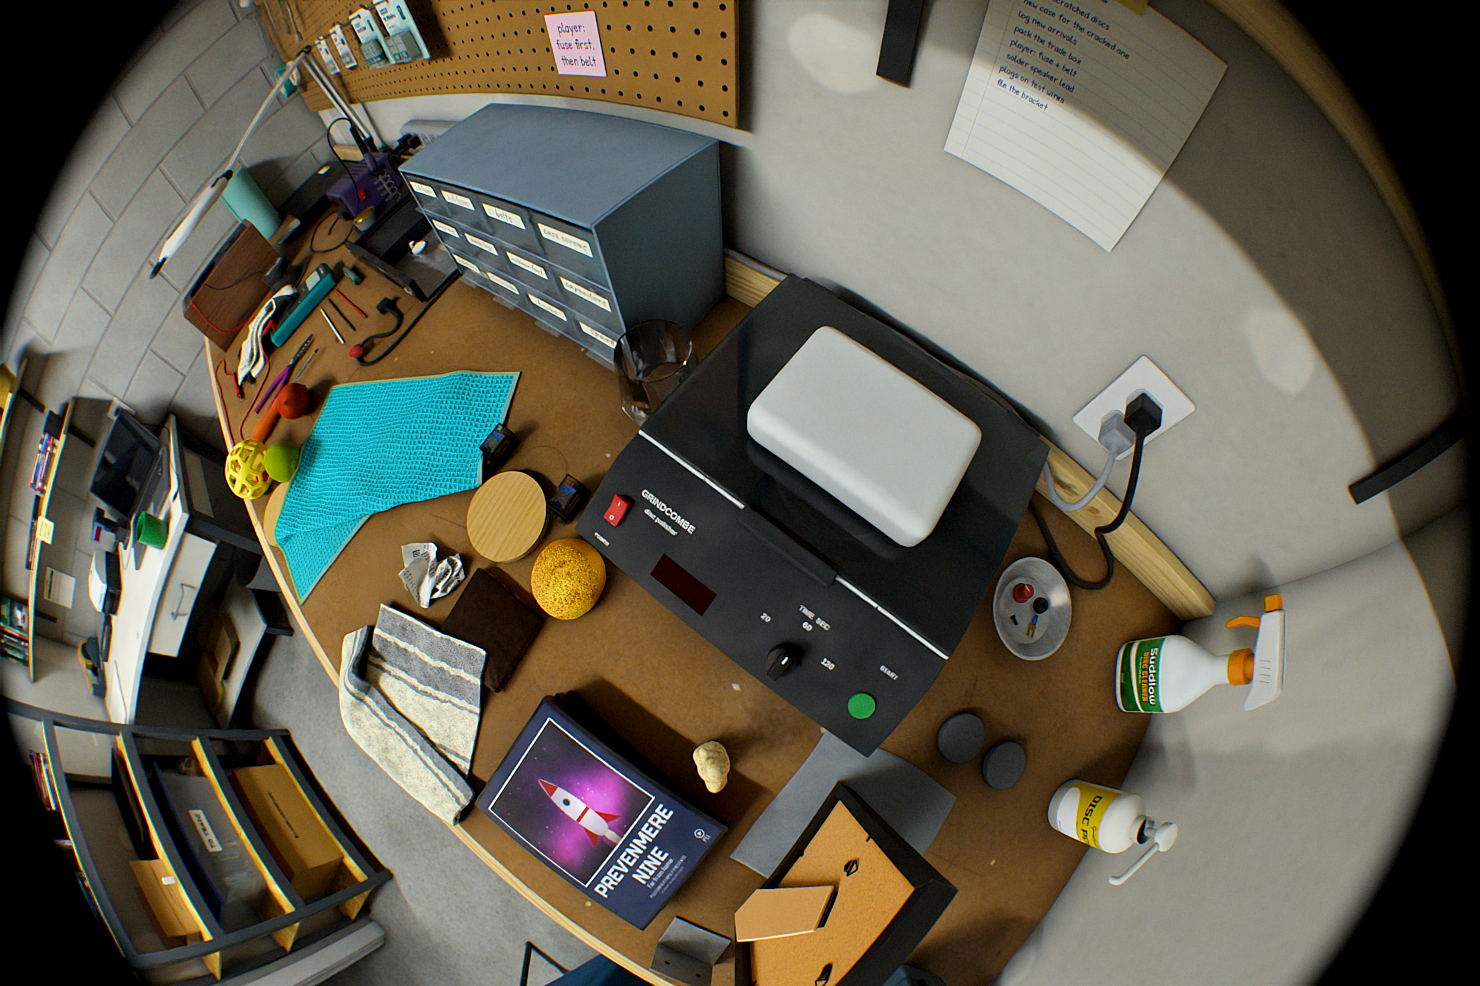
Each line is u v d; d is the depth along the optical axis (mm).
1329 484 143
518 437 475
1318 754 102
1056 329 304
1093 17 88
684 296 452
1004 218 259
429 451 465
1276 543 227
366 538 443
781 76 257
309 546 437
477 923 971
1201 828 197
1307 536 185
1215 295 168
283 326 535
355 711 353
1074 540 429
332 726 1162
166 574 549
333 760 1121
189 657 979
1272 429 181
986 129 206
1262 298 134
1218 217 128
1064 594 393
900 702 296
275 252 585
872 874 218
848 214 351
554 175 313
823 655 310
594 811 325
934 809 353
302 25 249
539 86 346
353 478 450
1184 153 117
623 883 304
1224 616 319
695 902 332
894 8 158
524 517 435
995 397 408
